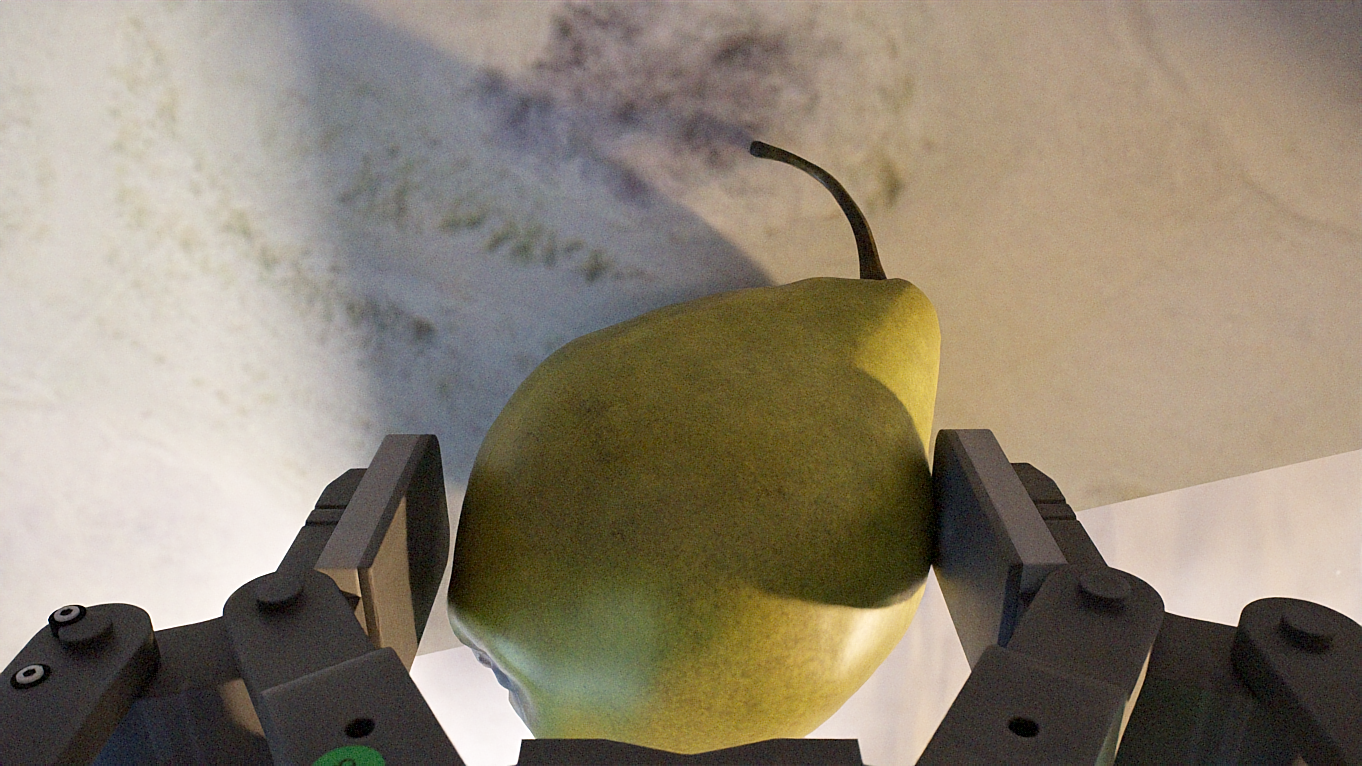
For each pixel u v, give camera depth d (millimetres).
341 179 186
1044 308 193
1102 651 106
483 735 204
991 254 191
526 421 149
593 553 138
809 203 189
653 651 136
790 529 137
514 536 142
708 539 135
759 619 135
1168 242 191
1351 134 189
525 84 185
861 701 205
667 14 183
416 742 89
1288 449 198
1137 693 105
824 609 138
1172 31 186
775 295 166
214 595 197
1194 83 187
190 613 198
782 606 136
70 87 183
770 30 184
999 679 95
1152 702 111
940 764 86
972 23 185
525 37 183
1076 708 91
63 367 190
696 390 145
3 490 193
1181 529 201
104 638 110
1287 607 109
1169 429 197
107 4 181
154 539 196
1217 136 189
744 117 186
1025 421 196
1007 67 186
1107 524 201
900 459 150
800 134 187
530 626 140
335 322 190
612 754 97
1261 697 105
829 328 159
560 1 183
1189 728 110
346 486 148
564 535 139
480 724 204
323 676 97
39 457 193
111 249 187
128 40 182
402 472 143
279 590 115
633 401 144
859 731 206
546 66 184
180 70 183
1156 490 199
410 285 189
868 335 160
